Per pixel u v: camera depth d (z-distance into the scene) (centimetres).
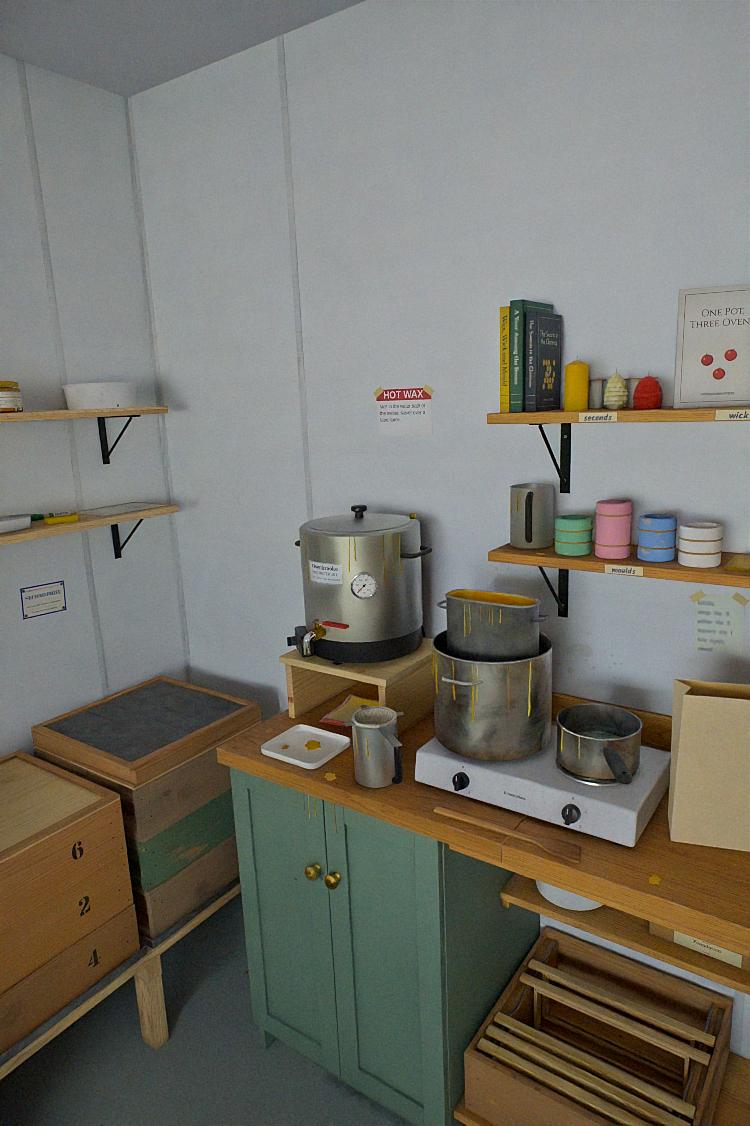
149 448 243.5
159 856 197.5
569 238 159.6
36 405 210.5
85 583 228.8
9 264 200.6
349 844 162.9
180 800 200.5
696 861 128.3
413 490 195.7
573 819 135.4
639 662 170.4
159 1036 201.6
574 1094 151.8
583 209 156.7
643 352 155.8
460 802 149.5
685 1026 166.6
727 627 157.6
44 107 204.5
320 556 173.3
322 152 190.1
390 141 178.7
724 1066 170.3
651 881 123.5
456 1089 165.7
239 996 218.1
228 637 250.4
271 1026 192.6
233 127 204.5
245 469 229.4
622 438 162.0
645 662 169.6
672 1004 180.2
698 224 145.2
